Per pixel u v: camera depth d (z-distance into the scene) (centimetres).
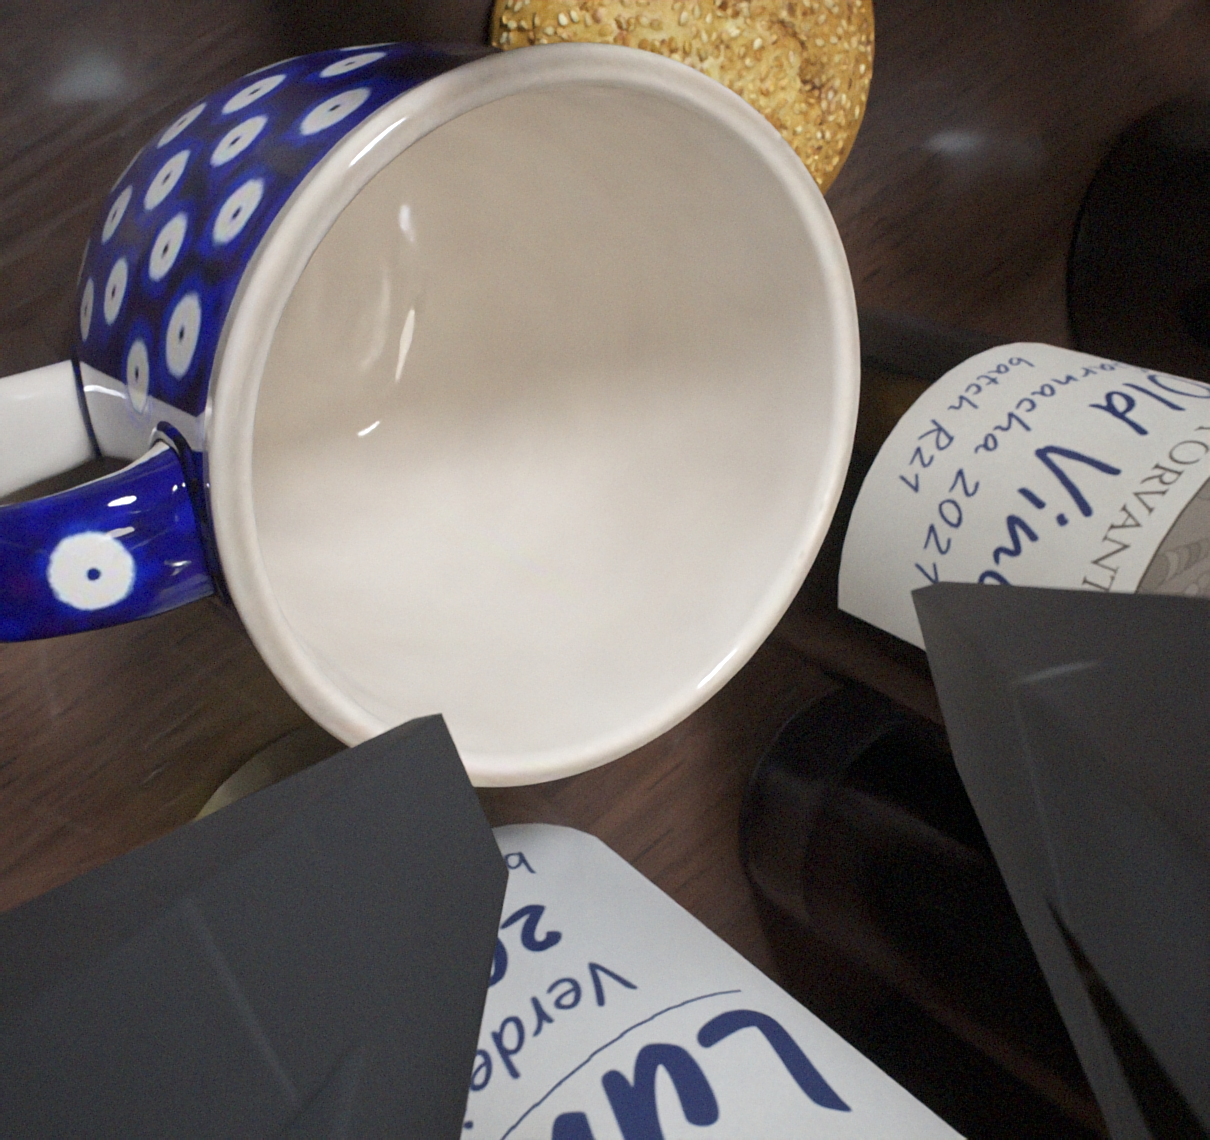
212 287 15.8
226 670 26.7
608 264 22.9
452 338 25.8
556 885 22.6
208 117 18.6
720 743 34.2
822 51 25.4
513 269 24.7
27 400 20.1
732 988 20.6
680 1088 18.5
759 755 35.0
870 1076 19.3
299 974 5.6
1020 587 6.1
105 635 25.3
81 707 25.5
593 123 19.6
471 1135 19.1
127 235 18.4
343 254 24.7
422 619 22.3
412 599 22.9
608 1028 19.6
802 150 25.9
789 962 38.0
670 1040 19.2
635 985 20.3
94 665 25.4
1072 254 35.7
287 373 24.8
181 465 16.2
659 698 19.7
